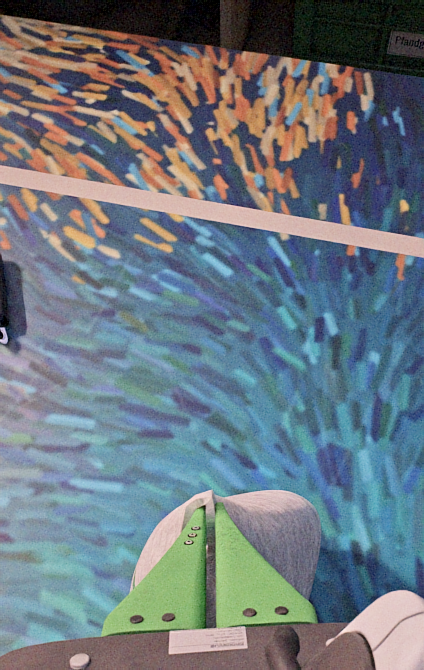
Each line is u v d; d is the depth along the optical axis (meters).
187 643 0.228
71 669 0.220
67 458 0.661
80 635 0.590
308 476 0.650
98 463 0.659
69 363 0.707
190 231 0.780
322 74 0.889
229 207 0.794
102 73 0.895
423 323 0.723
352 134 0.842
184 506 0.367
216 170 0.819
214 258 0.763
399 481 0.647
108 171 0.821
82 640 0.233
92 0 1.435
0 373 0.703
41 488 0.649
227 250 0.767
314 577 0.609
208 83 0.884
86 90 0.881
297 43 1.234
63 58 0.908
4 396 0.691
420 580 0.607
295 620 0.244
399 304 0.733
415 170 0.815
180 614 0.251
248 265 0.758
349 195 0.800
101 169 0.822
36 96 0.878
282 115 0.858
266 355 0.708
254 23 1.338
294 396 0.687
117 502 0.642
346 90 0.876
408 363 0.702
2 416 0.682
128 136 0.845
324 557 0.617
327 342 0.714
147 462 0.659
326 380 0.695
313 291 0.742
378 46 1.217
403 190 0.802
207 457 0.660
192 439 0.668
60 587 0.608
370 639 0.128
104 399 0.688
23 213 0.794
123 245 0.772
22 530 0.631
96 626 0.593
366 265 0.756
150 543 0.438
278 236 0.775
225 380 0.696
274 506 0.505
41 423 0.678
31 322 0.729
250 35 1.323
